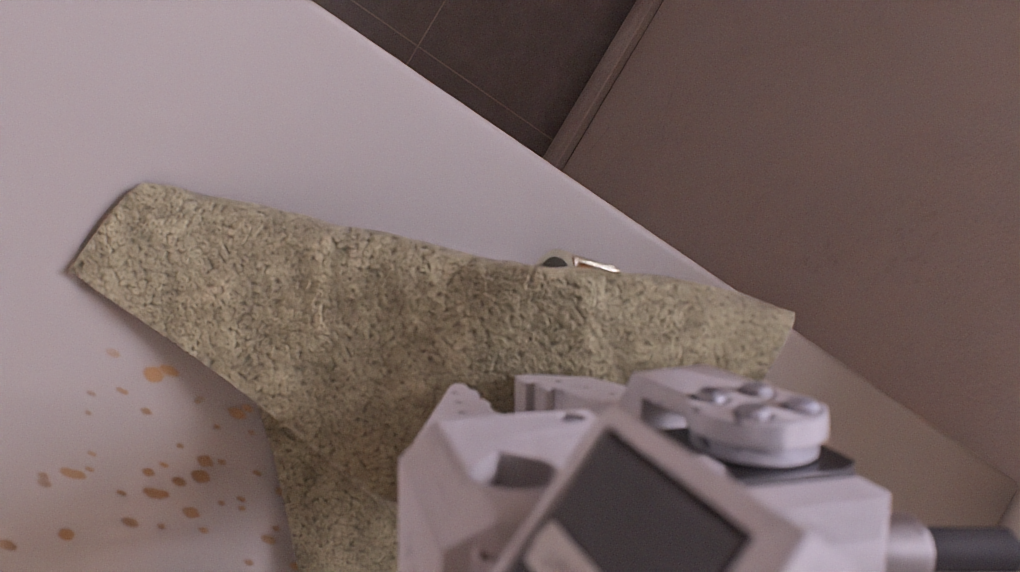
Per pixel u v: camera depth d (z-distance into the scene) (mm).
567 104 1197
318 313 219
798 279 553
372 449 216
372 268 213
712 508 68
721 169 730
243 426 246
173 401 239
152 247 224
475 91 1155
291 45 234
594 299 191
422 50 1125
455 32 1134
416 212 252
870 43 628
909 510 328
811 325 517
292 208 241
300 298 220
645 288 192
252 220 225
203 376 241
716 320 190
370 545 241
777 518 60
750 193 665
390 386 214
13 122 217
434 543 99
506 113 1173
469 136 253
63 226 224
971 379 397
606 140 1035
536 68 1176
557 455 111
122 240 223
